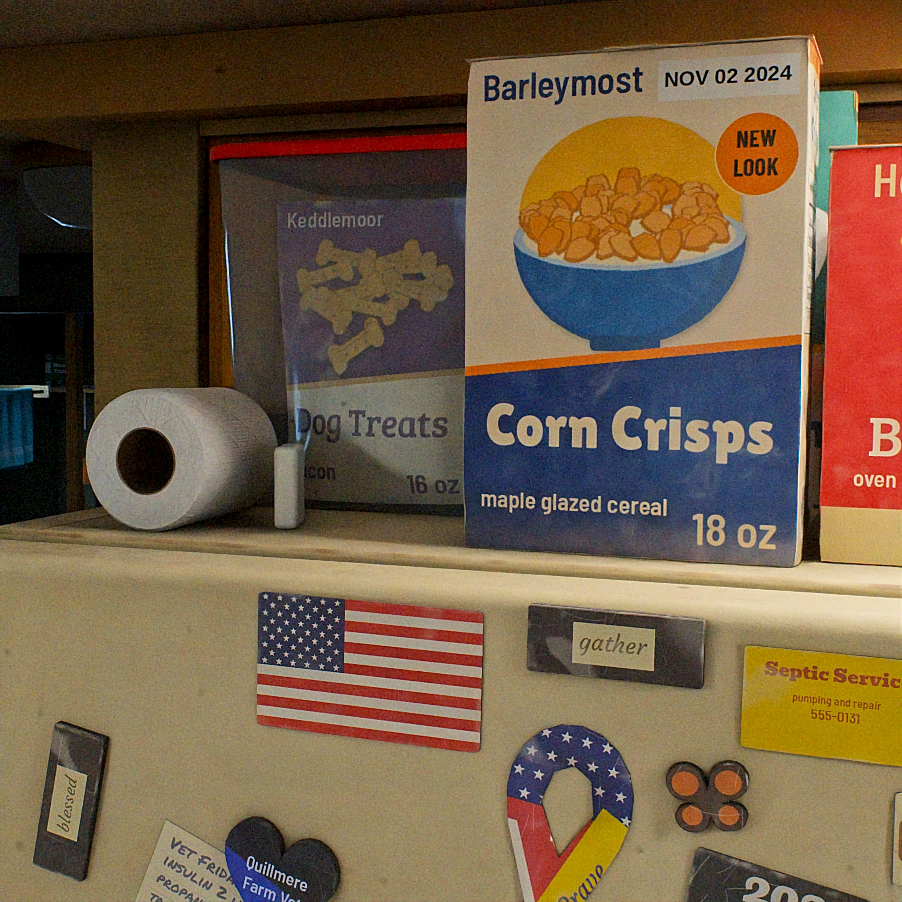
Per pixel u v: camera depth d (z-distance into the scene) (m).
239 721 0.716
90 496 6.105
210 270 1.285
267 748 0.712
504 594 0.667
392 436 0.967
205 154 1.275
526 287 0.765
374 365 0.975
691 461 0.739
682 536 0.744
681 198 0.731
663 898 0.646
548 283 0.760
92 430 0.855
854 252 0.727
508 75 0.761
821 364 0.828
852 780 0.613
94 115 1.246
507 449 0.776
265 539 0.818
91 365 6.056
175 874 0.735
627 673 0.638
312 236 1.005
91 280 3.987
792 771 0.621
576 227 0.752
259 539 0.817
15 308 4.096
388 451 0.969
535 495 0.772
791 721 0.618
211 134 1.260
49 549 0.781
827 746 0.614
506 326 0.770
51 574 0.751
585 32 1.087
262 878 0.711
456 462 0.981
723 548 0.736
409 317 0.974
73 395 4.057
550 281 0.760
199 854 0.730
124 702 0.740
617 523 0.756
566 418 0.762
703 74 0.723
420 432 0.968
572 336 0.757
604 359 0.752
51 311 4.054
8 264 2.283
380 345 0.976
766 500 0.726
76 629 0.747
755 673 0.622
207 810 0.727
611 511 0.757
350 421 0.975
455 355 0.974
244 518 0.919
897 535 0.731
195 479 0.833
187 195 1.265
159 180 1.274
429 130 1.203
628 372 0.747
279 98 1.181
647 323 0.742
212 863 0.727
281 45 1.176
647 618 0.633
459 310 0.972
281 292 1.015
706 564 0.736
